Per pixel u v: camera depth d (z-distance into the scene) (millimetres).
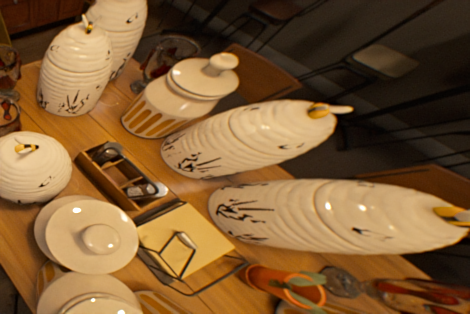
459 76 1195
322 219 229
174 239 319
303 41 1578
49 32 1923
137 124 389
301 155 1437
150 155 406
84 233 172
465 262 1173
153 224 328
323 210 229
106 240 165
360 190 219
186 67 288
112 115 444
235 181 387
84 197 253
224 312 303
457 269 1158
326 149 1459
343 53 1466
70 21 1968
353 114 1588
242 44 1871
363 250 220
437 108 1311
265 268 305
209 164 322
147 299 282
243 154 277
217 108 1592
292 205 252
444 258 1180
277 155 260
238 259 300
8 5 1508
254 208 289
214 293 313
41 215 247
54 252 192
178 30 1858
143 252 329
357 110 1575
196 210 338
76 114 433
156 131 383
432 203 194
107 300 178
